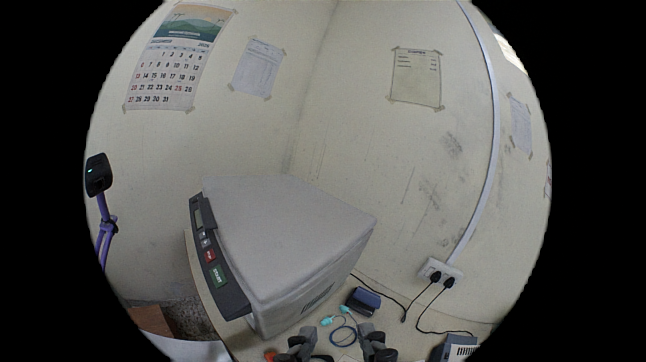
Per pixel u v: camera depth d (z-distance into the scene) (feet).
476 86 0.695
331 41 1.999
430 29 0.813
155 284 0.936
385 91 1.543
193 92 1.164
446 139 1.127
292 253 0.677
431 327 0.679
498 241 0.571
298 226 0.933
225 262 0.606
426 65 1.093
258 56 1.565
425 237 1.298
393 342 0.651
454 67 0.832
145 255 0.900
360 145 1.849
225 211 0.834
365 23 1.476
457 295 0.802
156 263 1.081
